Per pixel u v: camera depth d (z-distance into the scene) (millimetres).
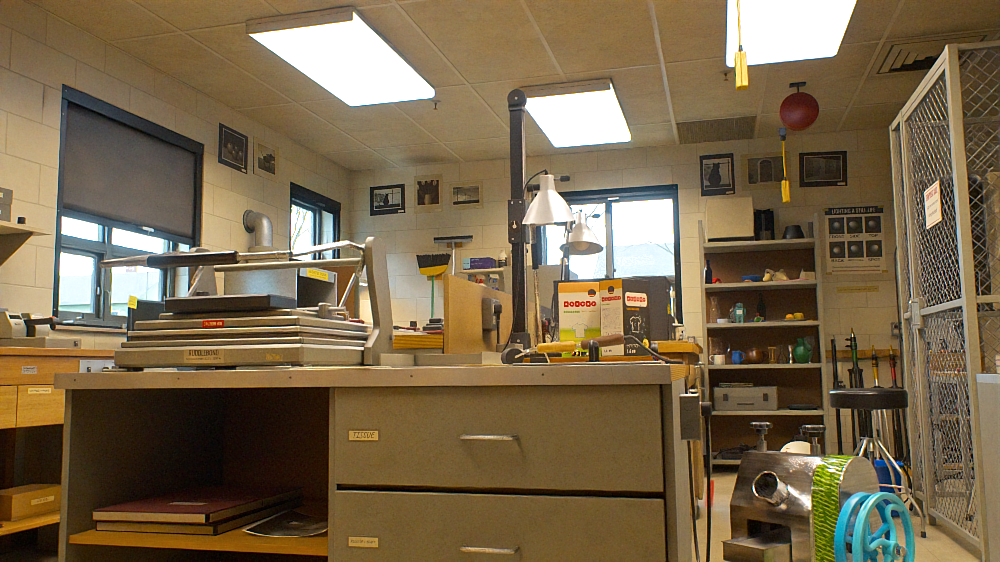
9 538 3682
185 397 2365
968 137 6145
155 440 2233
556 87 5205
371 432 1725
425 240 7189
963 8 4192
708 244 6187
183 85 5131
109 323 4691
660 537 1556
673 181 6681
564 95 5208
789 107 5229
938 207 3624
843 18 4105
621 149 6802
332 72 4750
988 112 5947
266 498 2112
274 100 5467
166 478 2270
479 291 2748
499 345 2580
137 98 4713
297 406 2482
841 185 6342
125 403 2126
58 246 4118
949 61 3349
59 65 4156
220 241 5449
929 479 3993
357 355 2190
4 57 3832
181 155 5142
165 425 2275
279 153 6240
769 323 6019
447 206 7167
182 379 1837
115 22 4219
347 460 1735
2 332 3550
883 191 6262
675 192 6672
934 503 3936
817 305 6304
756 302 6411
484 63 4856
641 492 1610
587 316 2710
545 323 3318
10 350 3014
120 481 2097
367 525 1709
